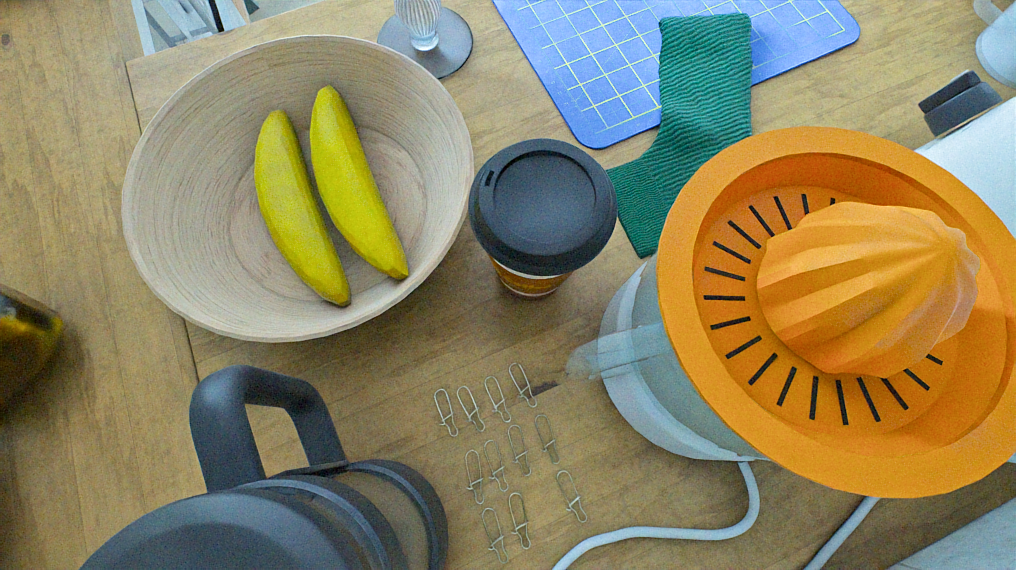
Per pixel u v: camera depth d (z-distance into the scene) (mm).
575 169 259
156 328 347
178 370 337
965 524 310
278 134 354
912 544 306
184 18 840
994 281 190
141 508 310
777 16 438
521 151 259
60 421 326
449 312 352
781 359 193
